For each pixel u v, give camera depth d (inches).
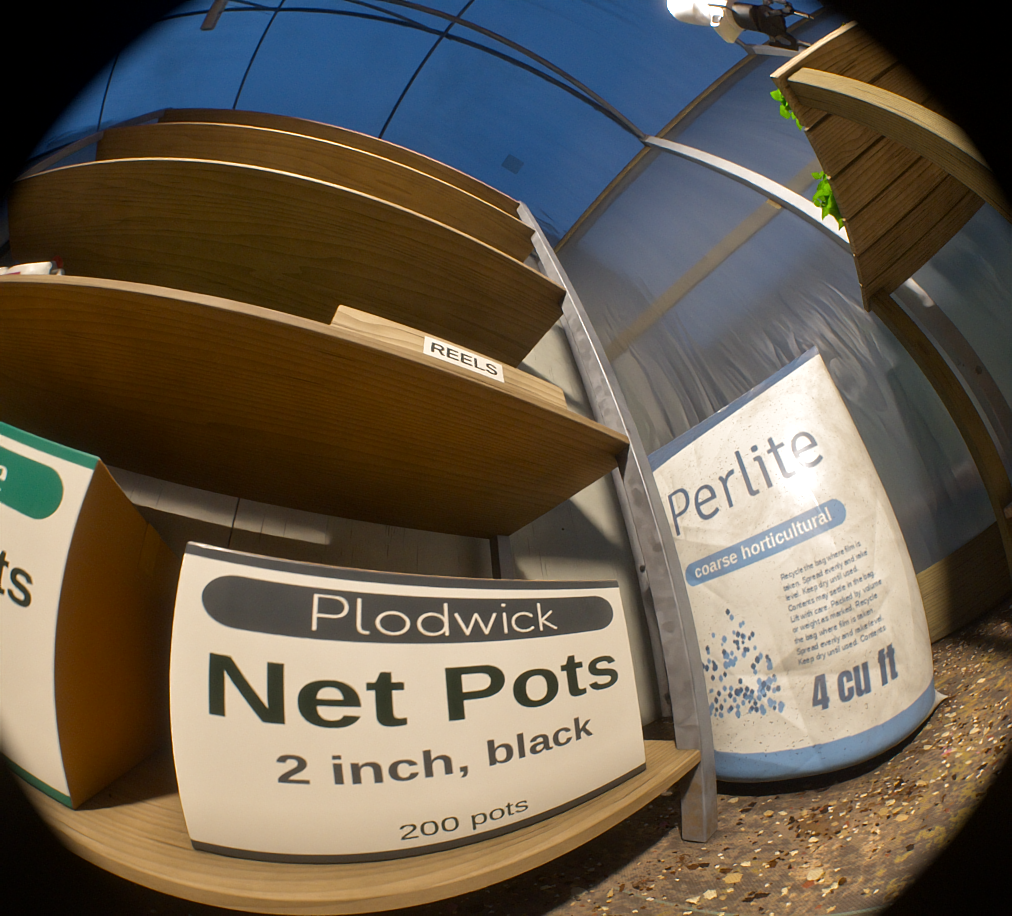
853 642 8.67
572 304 24.85
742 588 14.86
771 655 11.88
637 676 32.76
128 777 2.95
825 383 15.71
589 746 9.16
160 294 6.31
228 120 17.27
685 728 10.89
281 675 6.18
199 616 5.63
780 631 12.02
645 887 5.59
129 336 6.81
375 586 8.68
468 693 8.42
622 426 18.44
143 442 11.83
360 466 16.94
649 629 37.16
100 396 8.22
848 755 6.04
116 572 5.95
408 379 12.17
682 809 9.03
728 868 4.86
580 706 9.87
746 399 21.71
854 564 10.21
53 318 3.78
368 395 12.60
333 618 7.63
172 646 4.84
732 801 9.78
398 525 24.27
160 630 9.31
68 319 4.41
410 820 5.59
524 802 7.17
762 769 9.11
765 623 12.91
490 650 9.46
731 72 26.06
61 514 3.47
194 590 5.83
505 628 10.09
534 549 33.67
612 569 38.84
